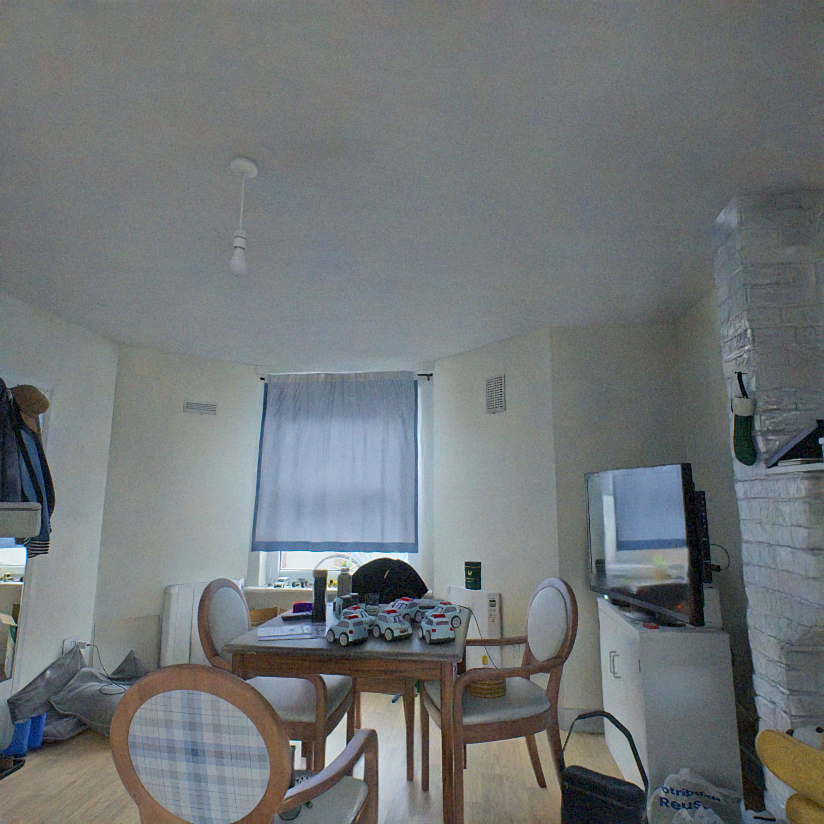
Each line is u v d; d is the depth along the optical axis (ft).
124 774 4.002
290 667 6.743
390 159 5.856
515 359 12.107
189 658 12.530
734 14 4.104
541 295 9.730
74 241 7.725
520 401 11.864
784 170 5.910
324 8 4.059
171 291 9.571
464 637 7.301
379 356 13.872
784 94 4.910
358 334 12.035
